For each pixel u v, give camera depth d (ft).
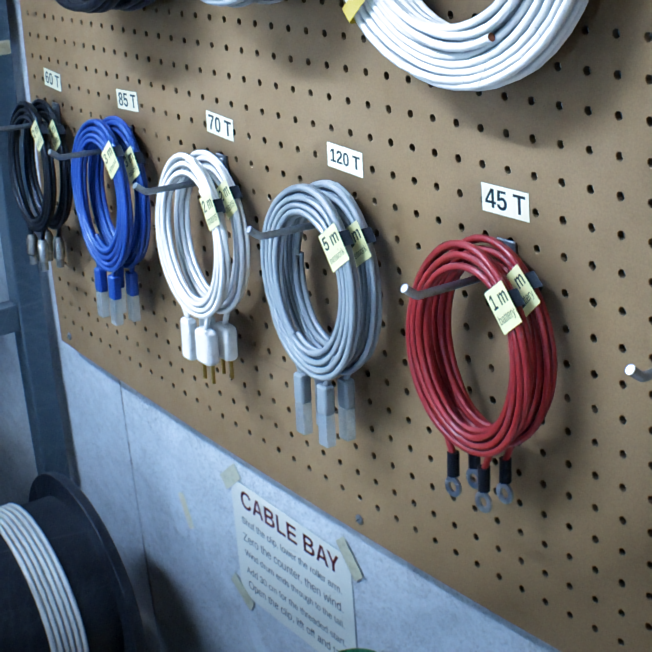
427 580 3.456
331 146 3.329
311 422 3.648
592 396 2.700
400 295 3.197
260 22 3.507
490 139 2.834
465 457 3.092
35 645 4.192
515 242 2.815
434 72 2.718
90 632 4.322
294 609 4.099
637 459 2.619
